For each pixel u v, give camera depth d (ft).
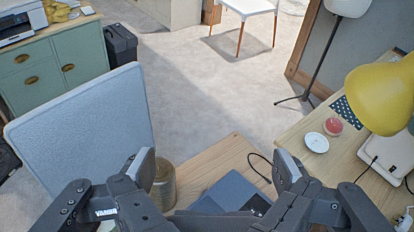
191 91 6.662
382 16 4.664
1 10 3.803
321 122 2.823
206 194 2.082
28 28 4.252
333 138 2.675
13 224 3.972
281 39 9.015
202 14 9.170
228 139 2.552
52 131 2.064
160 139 5.552
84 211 0.372
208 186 2.191
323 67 6.438
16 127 1.829
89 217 0.378
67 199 0.337
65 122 2.124
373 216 0.292
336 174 2.363
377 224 0.278
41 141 2.027
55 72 5.206
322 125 2.793
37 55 4.684
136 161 0.458
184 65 7.401
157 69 7.183
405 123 1.094
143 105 2.746
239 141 2.546
